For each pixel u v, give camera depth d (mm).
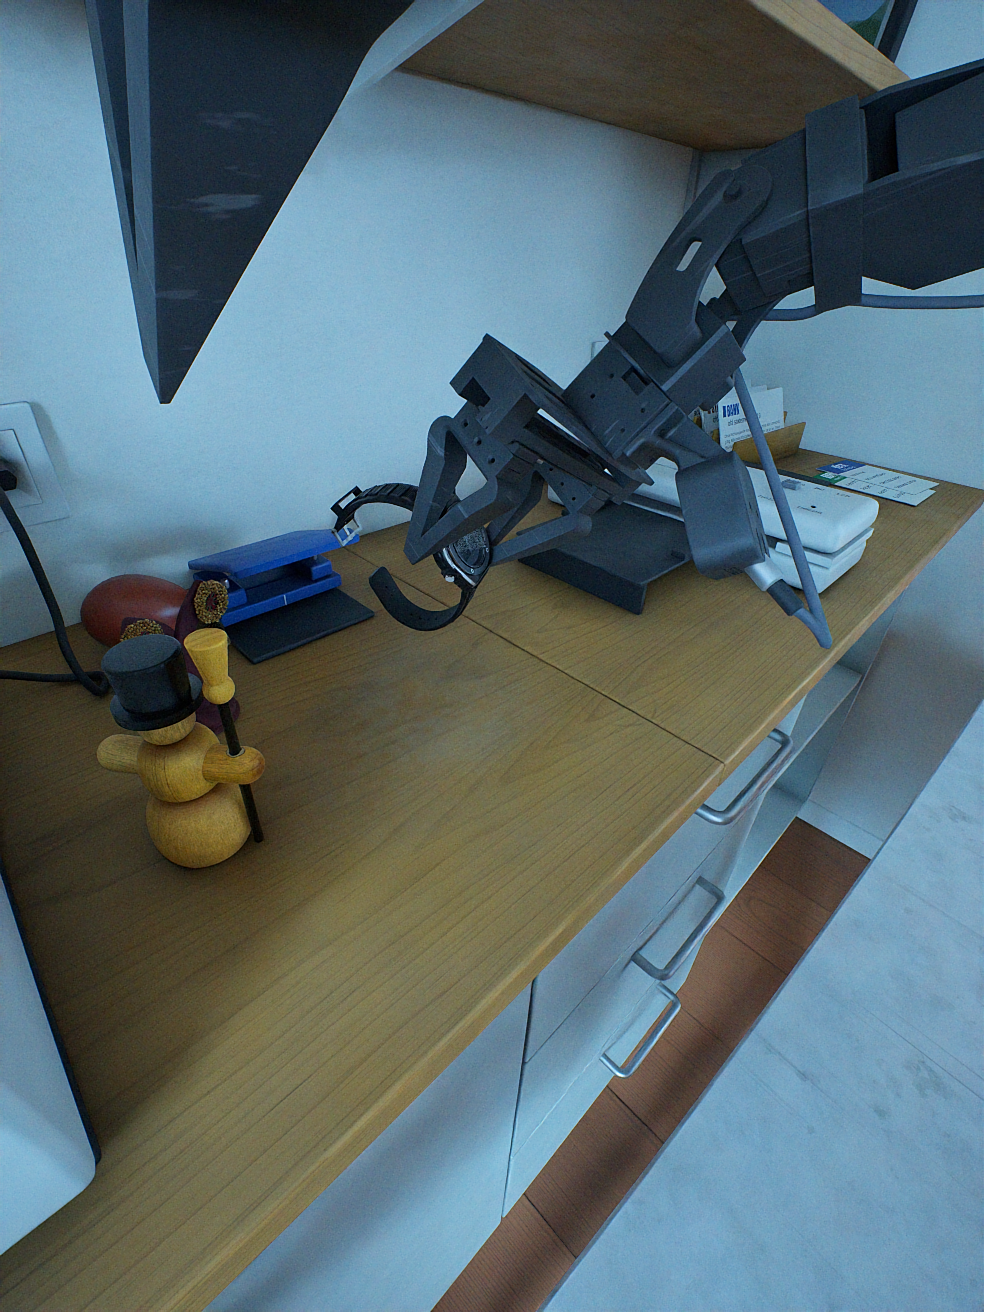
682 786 353
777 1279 186
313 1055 228
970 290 820
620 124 640
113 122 67
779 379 1048
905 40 765
